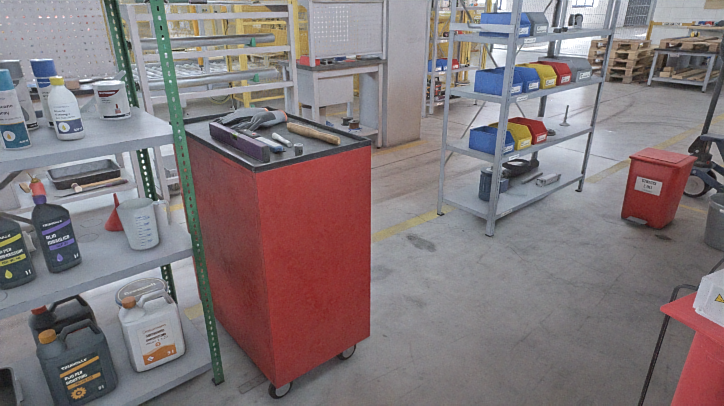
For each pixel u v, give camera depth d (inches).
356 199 63.55
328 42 155.13
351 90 169.32
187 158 57.76
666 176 114.10
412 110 190.15
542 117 146.90
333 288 65.99
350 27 159.01
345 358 76.09
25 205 115.53
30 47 105.30
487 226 115.87
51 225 54.41
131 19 115.76
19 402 59.74
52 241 54.96
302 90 166.02
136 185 129.35
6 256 52.02
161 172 131.96
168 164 151.47
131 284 76.18
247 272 62.01
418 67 184.85
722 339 35.33
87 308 68.04
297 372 66.47
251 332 67.01
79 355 60.03
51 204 54.53
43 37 106.24
